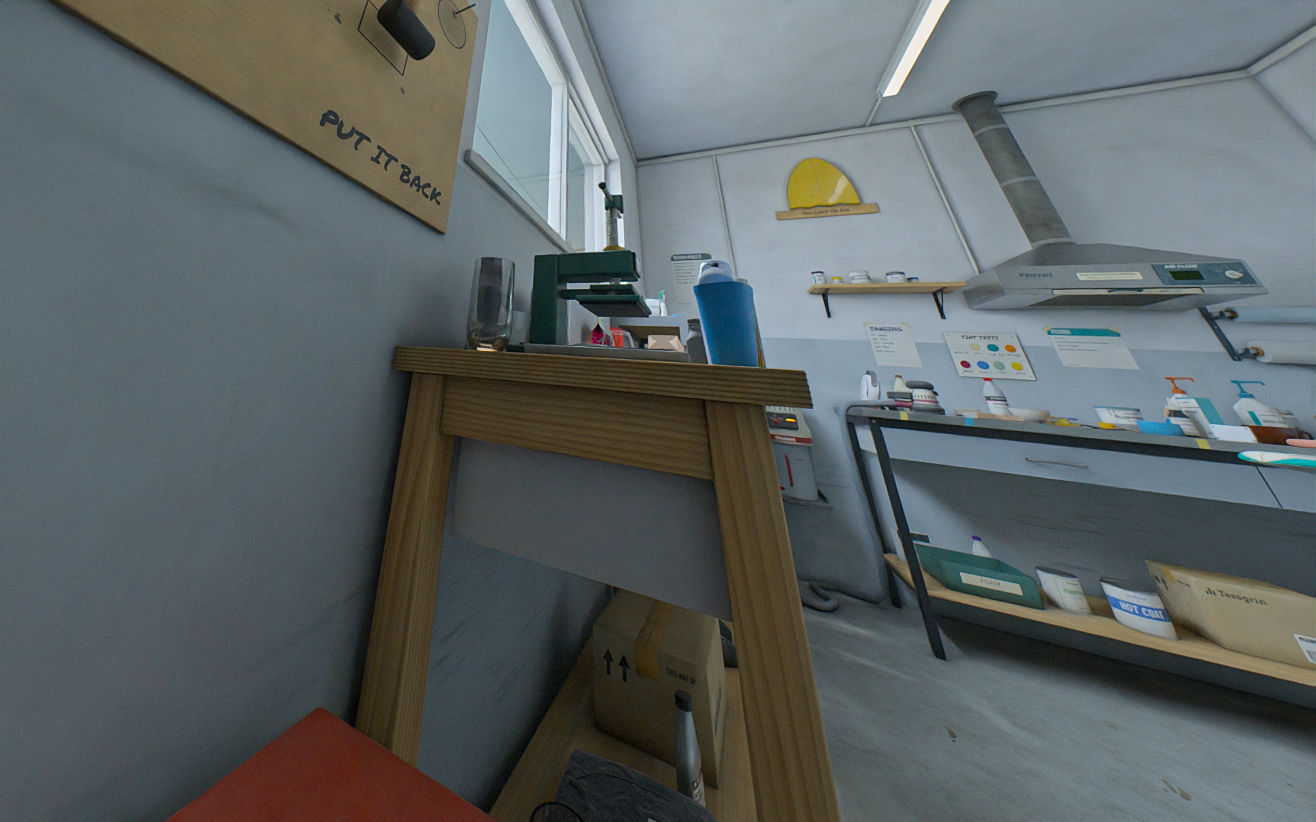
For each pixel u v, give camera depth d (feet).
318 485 1.650
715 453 1.438
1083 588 6.092
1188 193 7.278
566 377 1.683
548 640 3.276
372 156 2.127
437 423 1.968
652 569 1.530
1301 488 4.731
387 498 1.966
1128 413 6.055
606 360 1.643
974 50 7.758
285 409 1.568
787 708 1.132
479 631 2.479
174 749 1.149
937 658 5.339
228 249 1.456
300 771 1.155
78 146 1.133
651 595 1.501
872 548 7.168
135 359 1.184
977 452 5.923
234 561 1.344
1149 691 5.071
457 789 2.134
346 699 1.638
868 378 7.197
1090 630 4.951
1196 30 6.987
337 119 1.945
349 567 1.729
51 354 1.036
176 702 1.166
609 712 2.781
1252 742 4.350
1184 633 5.055
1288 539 5.560
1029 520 6.561
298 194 1.743
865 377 7.352
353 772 1.166
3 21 1.036
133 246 1.214
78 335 1.084
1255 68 7.419
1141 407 6.541
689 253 10.680
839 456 7.838
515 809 2.202
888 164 9.526
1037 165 8.346
